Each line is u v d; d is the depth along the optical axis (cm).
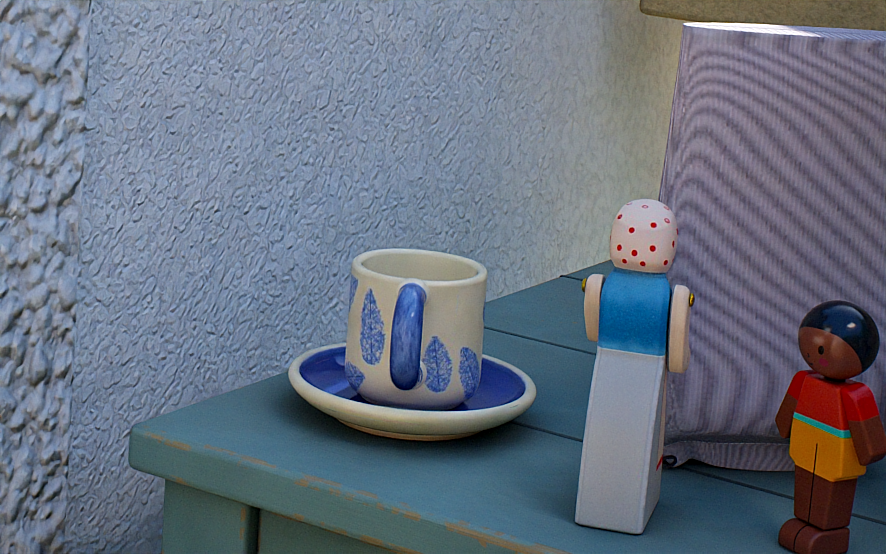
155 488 119.6
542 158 146.7
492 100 140.7
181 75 116.3
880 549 95.8
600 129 152.1
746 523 97.7
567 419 109.5
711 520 97.7
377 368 105.7
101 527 116.4
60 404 110.5
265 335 125.3
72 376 111.0
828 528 94.3
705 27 99.2
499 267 144.2
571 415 110.1
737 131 99.8
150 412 118.2
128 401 116.8
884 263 102.3
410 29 132.3
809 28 101.0
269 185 123.9
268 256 124.4
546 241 148.5
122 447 117.0
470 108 138.8
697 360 101.5
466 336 105.7
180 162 117.4
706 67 99.4
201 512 105.1
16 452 108.4
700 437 103.2
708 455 103.8
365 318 105.9
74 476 114.0
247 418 106.9
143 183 115.1
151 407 118.1
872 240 102.0
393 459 102.6
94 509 115.7
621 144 154.4
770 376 102.1
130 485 117.8
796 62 99.6
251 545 104.2
